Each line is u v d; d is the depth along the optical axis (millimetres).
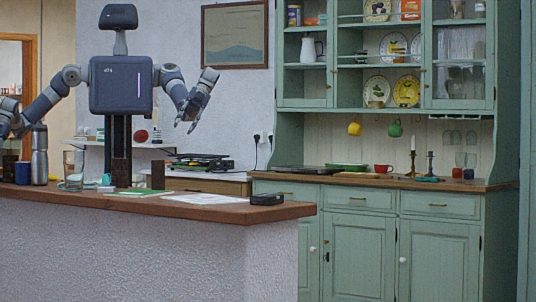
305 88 6369
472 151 5600
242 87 6750
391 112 5622
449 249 5202
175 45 7156
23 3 11548
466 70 5608
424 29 5466
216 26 6876
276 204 3341
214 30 6889
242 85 6749
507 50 5265
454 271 5185
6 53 14567
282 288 3332
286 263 3344
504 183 5215
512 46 5312
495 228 5159
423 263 5309
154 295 3471
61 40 12012
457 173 5668
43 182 3991
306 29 6001
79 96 7881
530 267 4891
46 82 11858
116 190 3835
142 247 3503
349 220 5616
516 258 5376
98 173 7756
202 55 6954
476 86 5570
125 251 3563
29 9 11619
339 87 5887
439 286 5247
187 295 3364
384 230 5475
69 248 3774
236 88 6785
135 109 4459
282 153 6229
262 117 6642
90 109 4431
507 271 5294
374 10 5986
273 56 6564
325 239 5730
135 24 4430
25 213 3952
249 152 6727
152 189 3799
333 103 5891
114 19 4419
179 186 6533
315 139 6329
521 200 4908
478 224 5081
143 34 7373
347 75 5947
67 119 12128
